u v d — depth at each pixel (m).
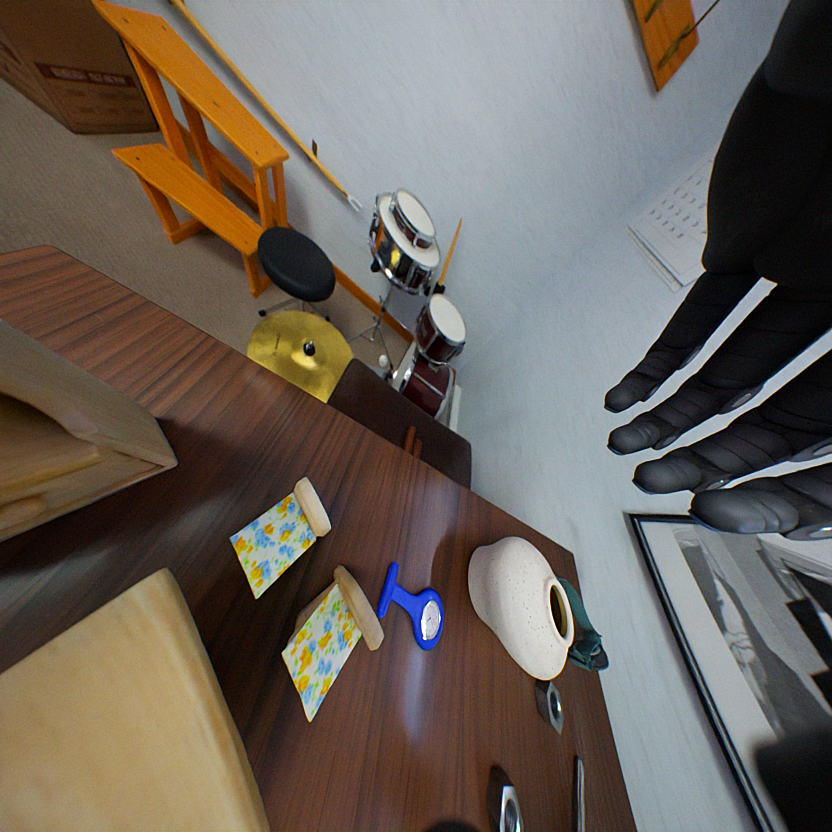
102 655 0.093
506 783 0.202
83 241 0.814
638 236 0.746
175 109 1.058
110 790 0.087
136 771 0.090
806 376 0.121
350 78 0.818
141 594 0.101
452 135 0.837
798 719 0.306
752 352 0.130
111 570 0.133
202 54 0.909
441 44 0.720
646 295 0.647
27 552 0.124
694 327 0.144
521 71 0.715
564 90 0.720
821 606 0.316
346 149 0.952
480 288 1.208
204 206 0.851
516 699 0.248
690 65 0.666
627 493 0.503
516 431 0.877
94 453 0.105
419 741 0.185
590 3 0.634
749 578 0.354
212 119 0.742
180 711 0.097
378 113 0.853
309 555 0.182
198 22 0.828
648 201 0.778
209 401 0.180
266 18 0.797
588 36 0.661
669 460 0.148
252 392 0.199
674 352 0.154
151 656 0.098
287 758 0.144
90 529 0.134
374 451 0.249
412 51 0.743
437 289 1.017
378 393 0.478
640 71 0.680
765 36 0.636
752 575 0.353
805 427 0.122
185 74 0.741
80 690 0.090
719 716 0.337
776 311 0.122
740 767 0.319
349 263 1.319
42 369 0.093
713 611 0.365
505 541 0.237
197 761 0.096
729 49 0.649
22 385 0.084
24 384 0.084
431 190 0.964
